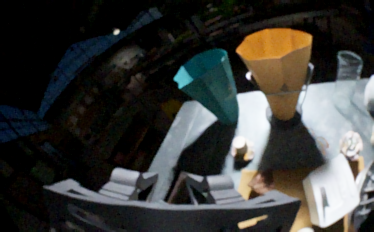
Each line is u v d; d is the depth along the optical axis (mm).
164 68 3790
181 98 2881
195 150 551
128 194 56
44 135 3578
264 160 346
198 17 2382
